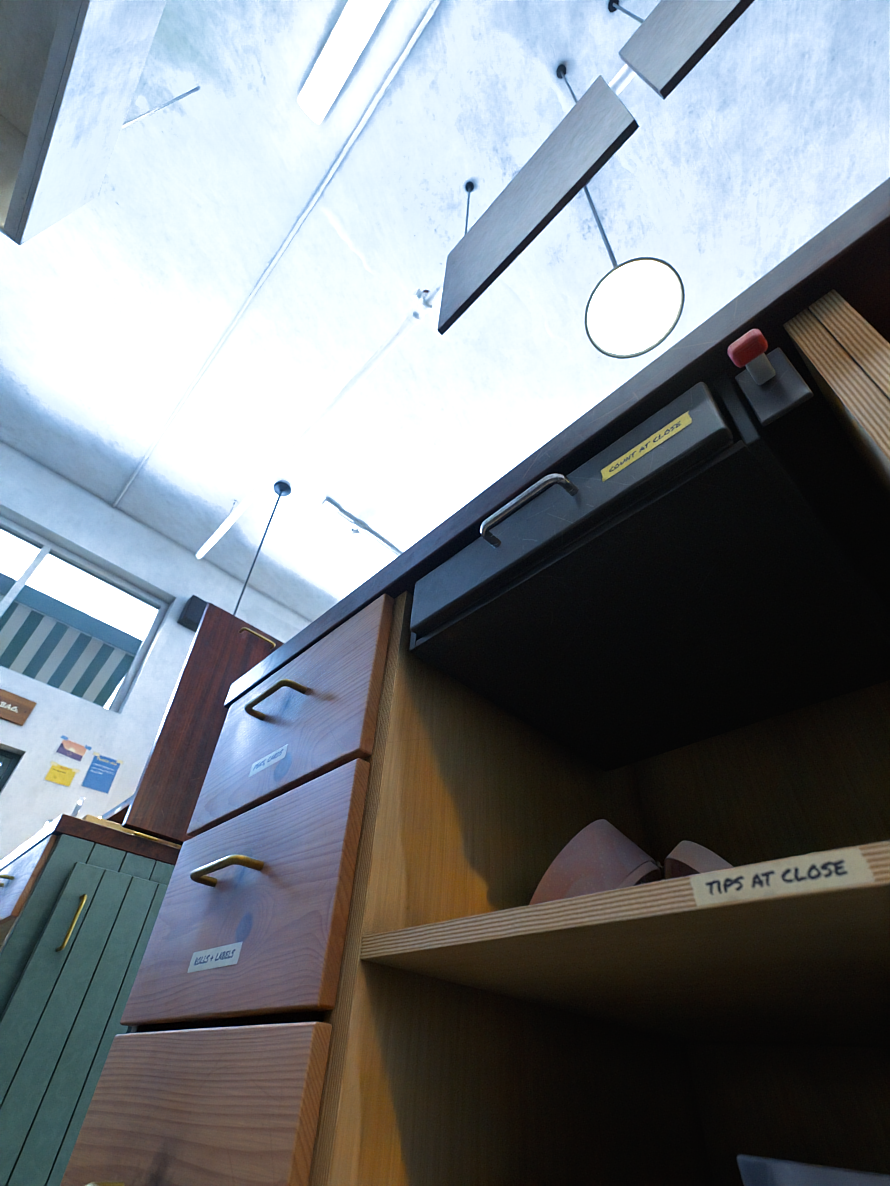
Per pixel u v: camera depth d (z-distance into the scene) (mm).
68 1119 1343
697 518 506
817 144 2443
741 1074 686
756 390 461
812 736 805
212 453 3804
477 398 3379
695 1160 657
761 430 491
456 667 700
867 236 433
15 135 1672
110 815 2494
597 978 471
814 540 518
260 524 4248
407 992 498
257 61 2367
